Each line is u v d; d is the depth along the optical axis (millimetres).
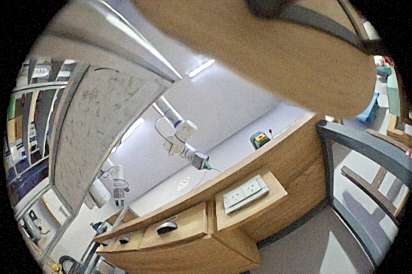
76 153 339
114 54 72
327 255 249
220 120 2398
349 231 241
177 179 2292
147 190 2930
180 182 2072
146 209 1964
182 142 854
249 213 262
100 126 309
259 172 360
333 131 250
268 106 2298
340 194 423
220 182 394
